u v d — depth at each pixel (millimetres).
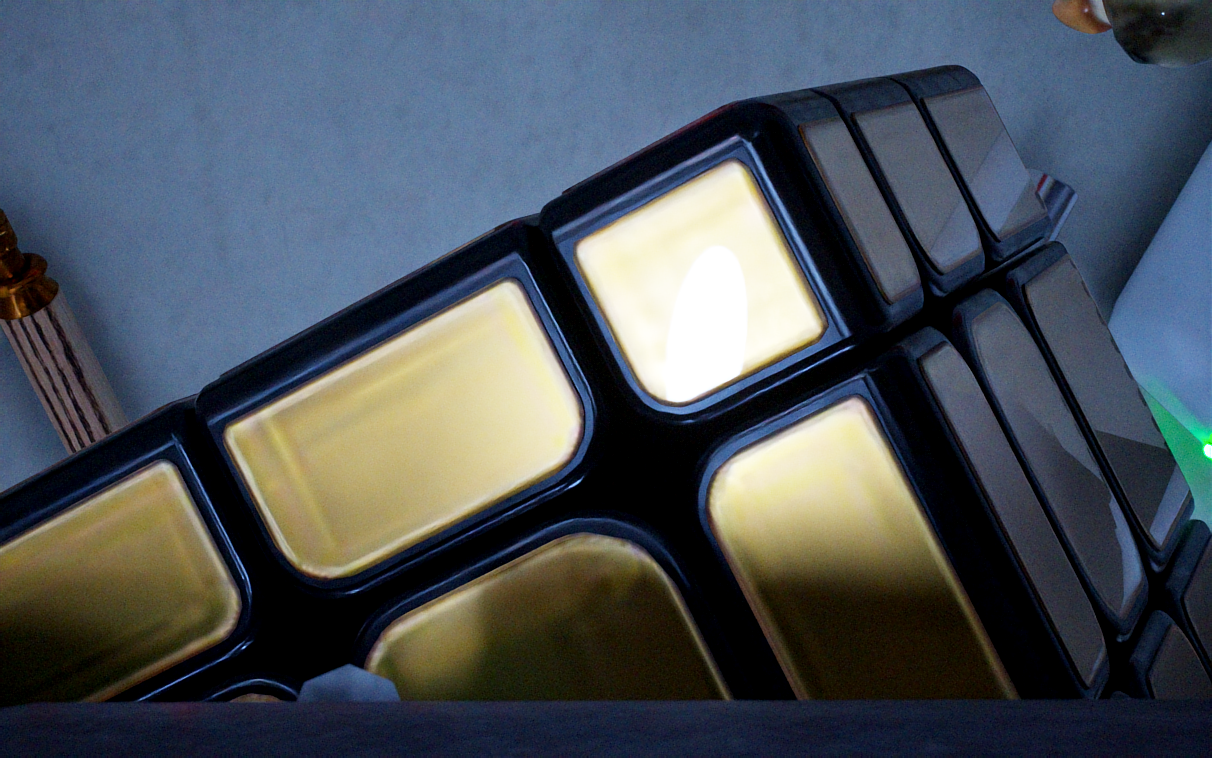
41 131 399
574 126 455
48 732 53
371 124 432
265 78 418
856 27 486
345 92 427
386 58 430
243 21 414
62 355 399
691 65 466
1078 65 521
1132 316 526
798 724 53
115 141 406
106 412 406
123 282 413
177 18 407
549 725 53
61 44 397
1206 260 522
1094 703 54
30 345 397
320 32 422
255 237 425
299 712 54
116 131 406
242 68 416
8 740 52
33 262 395
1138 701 55
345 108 428
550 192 456
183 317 421
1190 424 540
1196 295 520
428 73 436
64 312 398
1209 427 536
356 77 428
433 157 440
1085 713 54
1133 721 53
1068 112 523
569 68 451
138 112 407
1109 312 544
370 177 434
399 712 54
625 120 461
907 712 54
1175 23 423
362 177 433
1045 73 516
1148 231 545
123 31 402
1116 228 539
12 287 392
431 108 438
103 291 412
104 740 52
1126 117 532
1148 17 423
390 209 438
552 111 452
